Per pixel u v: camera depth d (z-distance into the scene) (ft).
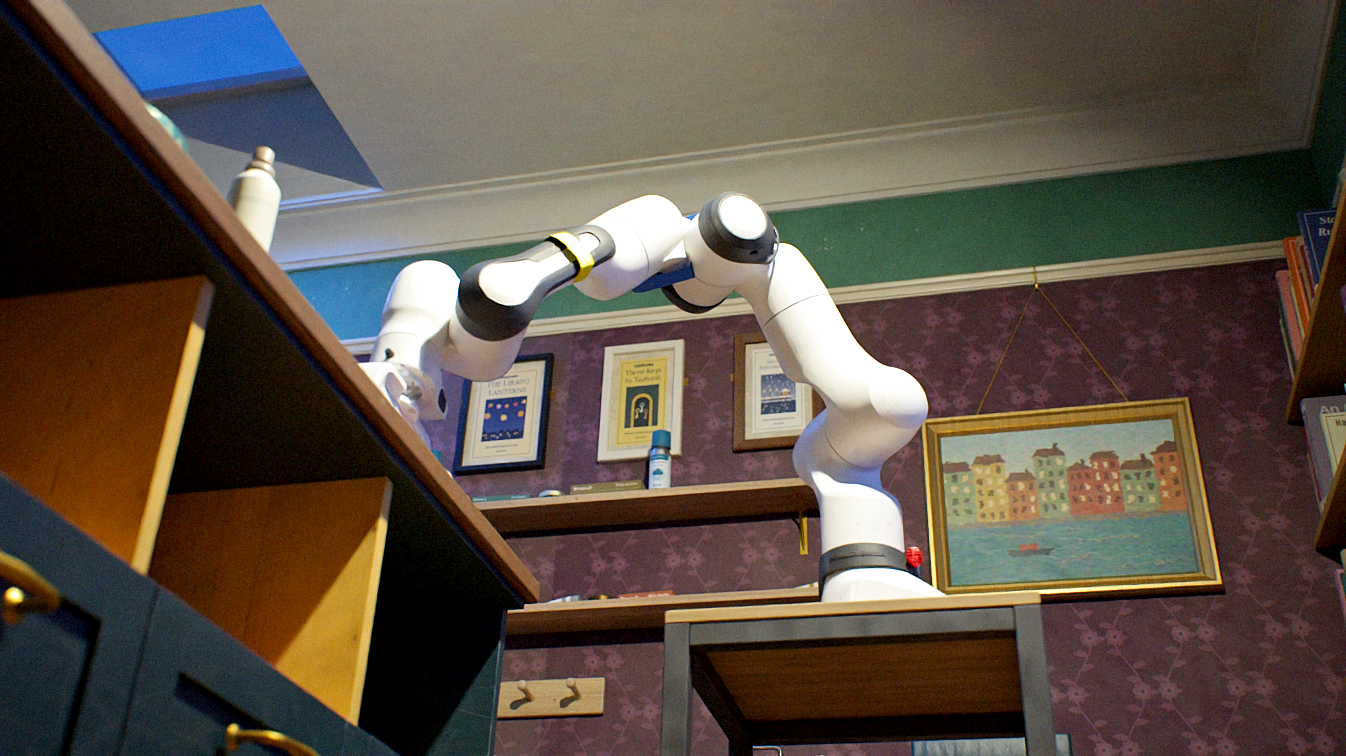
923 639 5.299
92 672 3.218
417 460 5.007
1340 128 11.375
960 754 8.845
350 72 12.817
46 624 3.120
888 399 6.159
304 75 15.300
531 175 13.943
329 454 4.893
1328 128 11.752
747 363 12.699
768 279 6.591
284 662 4.730
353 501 4.998
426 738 5.813
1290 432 11.165
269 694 3.966
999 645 5.589
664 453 12.038
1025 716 5.008
